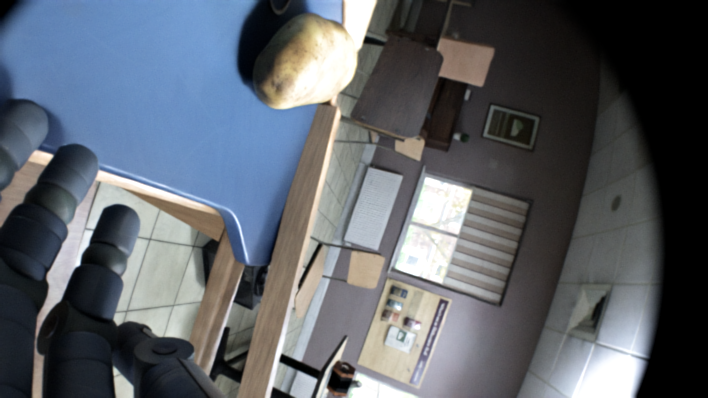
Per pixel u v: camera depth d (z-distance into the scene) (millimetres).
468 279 4193
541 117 4028
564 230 3870
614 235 2888
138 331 99
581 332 2994
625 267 2567
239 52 175
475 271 4177
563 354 3178
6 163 66
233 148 202
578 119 3901
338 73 201
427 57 1016
